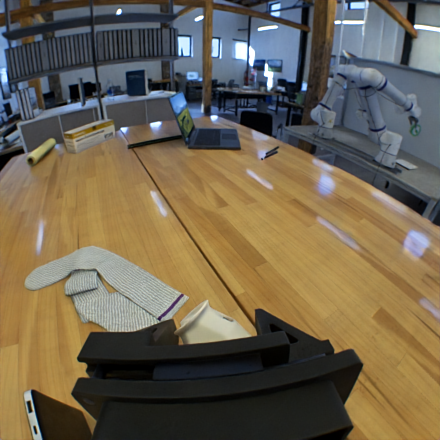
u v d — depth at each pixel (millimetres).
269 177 800
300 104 4506
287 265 457
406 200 2688
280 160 945
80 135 1013
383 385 236
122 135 1271
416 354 264
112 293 370
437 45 3388
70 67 1533
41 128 1646
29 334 291
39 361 257
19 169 905
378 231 551
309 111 3573
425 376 227
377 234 540
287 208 636
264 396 58
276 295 396
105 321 331
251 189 722
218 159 928
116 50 1658
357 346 299
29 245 474
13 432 156
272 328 118
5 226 531
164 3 4485
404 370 247
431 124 1884
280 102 9069
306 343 98
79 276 390
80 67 1615
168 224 565
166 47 1855
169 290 397
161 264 455
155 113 2159
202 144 1043
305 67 7769
